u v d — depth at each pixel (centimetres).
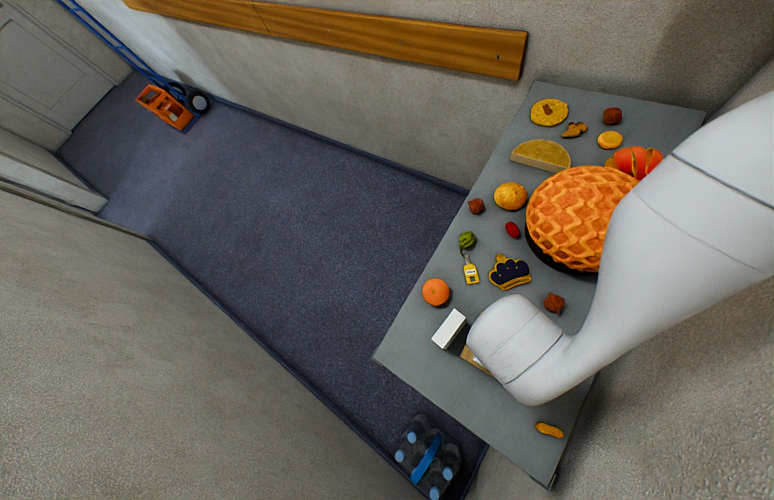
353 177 197.4
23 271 101.2
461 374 59.2
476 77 95.3
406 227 172.1
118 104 331.8
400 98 126.2
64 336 84.5
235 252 201.2
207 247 210.2
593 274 59.4
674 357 39.5
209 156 249.5
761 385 26.5
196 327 138.0
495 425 54.5
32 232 130.7
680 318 19.9
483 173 74.9
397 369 62.9
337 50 121.4
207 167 244.7
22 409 59.6
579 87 79.7
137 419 73.1
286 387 134.9
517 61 81.0
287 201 205.7
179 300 155.5
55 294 99.8
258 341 164.1
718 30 55.7
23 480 49.3
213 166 243.0
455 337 62.1
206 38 178.4
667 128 66.3
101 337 93.3
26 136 308.0
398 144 162.4
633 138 67.6
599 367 24.2
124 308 116.9
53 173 246.8
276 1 115.8
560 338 28.8
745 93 58.0
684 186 17.4
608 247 22.1
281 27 125.5
